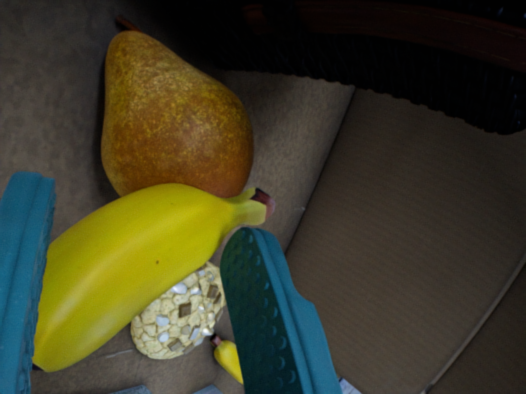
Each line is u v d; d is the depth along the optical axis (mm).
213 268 234
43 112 102
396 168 197
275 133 187
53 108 103
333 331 299
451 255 186
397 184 202
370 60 60
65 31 79
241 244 81
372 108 188
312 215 278
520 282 145
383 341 259
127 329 242
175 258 81
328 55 70
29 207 52
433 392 228
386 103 176
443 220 182
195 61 118
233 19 74
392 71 59
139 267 74
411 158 183
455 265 186
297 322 65
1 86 84
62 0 68
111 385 279
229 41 89
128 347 258
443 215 181
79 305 68
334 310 292
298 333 65
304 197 268
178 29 100
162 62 82
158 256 77
